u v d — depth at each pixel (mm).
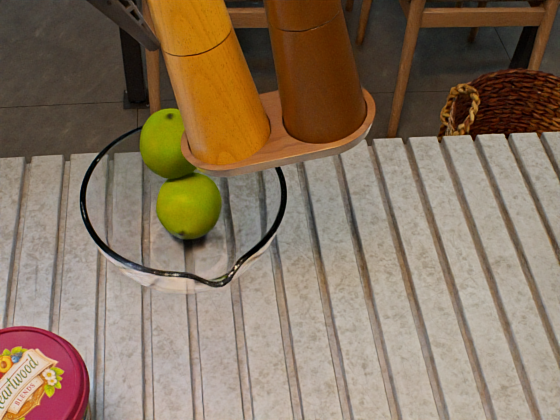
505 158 892
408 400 682
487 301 758
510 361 715
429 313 744
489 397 690
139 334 706
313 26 505
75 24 2317
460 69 2304
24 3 2374
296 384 698
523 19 1861
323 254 782
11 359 559
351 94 560
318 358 703
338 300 747
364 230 806
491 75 1677
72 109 2071
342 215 818
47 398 542
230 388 677
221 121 554
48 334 572
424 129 2117
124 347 696
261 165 581
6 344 567
